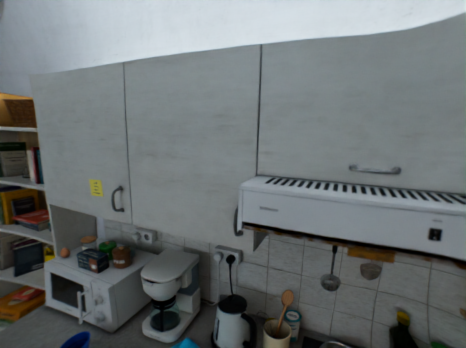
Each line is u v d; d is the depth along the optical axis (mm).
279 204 567
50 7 1417
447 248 449
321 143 642
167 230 901
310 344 1017
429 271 867
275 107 674
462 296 850
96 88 930
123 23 1237
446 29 510
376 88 572
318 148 647
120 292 1068
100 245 1231
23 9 1496
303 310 1089
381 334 971
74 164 1055
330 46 596
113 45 1286
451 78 515
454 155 532
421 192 555
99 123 952
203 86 749
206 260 1258
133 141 897
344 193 541
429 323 901
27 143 1738
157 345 1005
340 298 1013
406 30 531
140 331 1073
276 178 689
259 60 670
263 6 954
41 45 1512
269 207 578
